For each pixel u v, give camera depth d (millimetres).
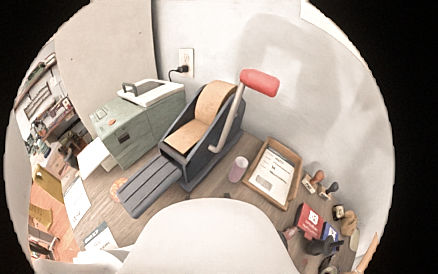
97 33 99
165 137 210
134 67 311
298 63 137
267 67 200
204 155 228
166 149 202
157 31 256
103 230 187
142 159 298
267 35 130
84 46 102
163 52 338
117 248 171
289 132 279
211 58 272
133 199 165
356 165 127
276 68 186
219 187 259
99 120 218
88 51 130
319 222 174
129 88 285
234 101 146
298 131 255
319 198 230
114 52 208
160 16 186
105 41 149
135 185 179
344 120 122
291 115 243
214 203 51
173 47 299
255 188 244
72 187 234
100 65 204
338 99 110
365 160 90
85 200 219
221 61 263
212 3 104
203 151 213
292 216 213
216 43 223
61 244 584
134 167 283
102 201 226
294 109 226
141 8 113
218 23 163
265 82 102
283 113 258
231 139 313
